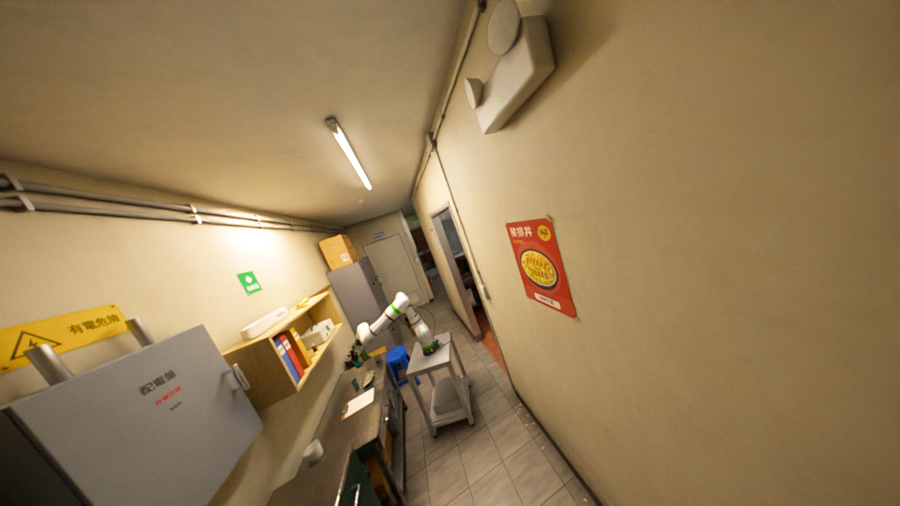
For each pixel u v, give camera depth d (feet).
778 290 1.004
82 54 1.633
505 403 6.306
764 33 0.812
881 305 0.805
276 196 5.413
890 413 0.875
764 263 1.011
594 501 3.900
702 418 1.549
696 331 1.369
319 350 5.036
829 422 1.024
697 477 1.775
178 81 2.015
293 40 1.984
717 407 1.431
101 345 2.338
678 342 1.496
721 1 0.869
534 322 3.457
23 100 1.802
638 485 2.544
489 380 7.327
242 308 4.187
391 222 15.669
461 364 7.195
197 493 2.348
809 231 0.876
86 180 2.762
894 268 0.760
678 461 1.885
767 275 1.016
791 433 1.156
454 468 5.152
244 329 3.647
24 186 2.221
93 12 1.449
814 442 1.093
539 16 1.482
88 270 2.463
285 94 2.521
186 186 3.700
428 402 7.319
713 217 1.105
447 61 2.874
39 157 2.334
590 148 1.551
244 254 4.797
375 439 4.093
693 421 1.619
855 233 0.796
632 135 1.290
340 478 3.243
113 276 2.634
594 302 2.075
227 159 3.341
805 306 0.954
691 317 1.365
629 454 2.476
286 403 4.330
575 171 1.732
